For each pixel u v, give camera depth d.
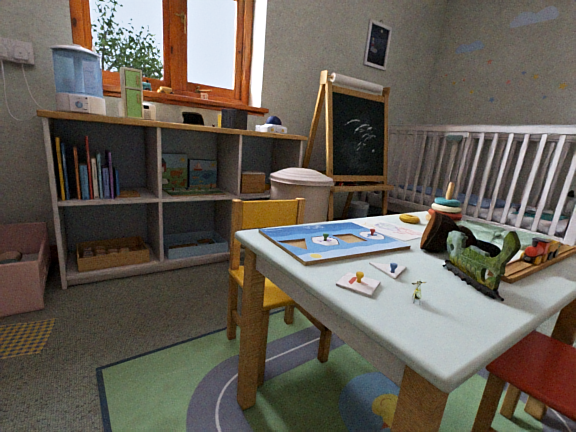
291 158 1.890
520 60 2.268
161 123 1.334
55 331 1.049
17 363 0.899
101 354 0.962
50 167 1.176
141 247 1.637
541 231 1.661
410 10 2.469
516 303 0.466
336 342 1.108
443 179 2.823
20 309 1.121
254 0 1.923
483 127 1.829
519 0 2.245
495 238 0.834
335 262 0.567
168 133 1.674
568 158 2.085
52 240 1.537
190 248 1.613
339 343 1.104
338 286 0.471
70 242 1.555
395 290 0.475
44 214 1.490
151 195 1.488
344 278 0.490
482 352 0.342
